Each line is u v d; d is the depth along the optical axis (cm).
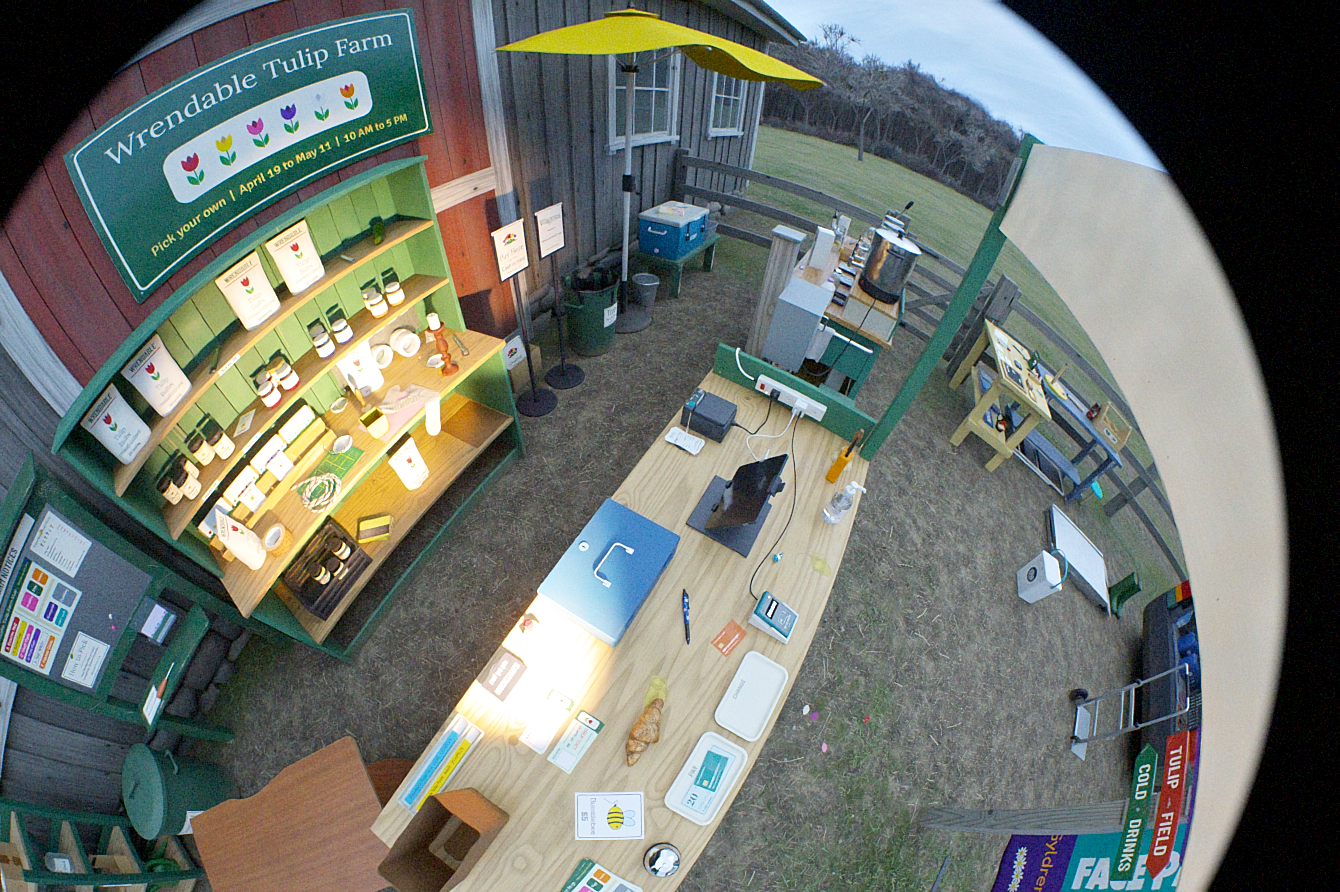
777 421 128.9
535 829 79.5
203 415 97.6
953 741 157.9
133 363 57.6
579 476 229.8
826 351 188.5
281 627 130.1
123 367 59.5
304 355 123.4
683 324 296.7
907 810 145.9
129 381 64.0
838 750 163.2
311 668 182.9
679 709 91.0
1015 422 237.4
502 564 207.3
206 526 109.7
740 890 138.3
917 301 259.0
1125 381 13.0
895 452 240.5
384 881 84.9
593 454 236.5
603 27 79.3
